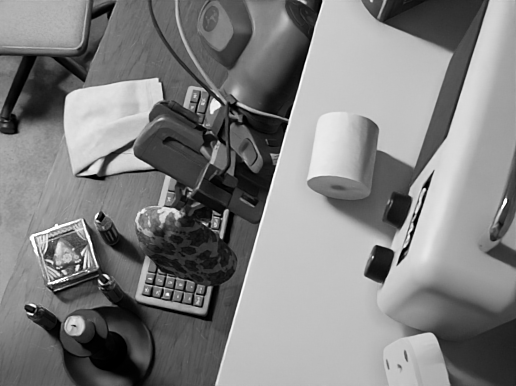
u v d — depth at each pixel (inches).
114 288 49.45
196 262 44.18
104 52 59.18
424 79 27.11
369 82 26.94
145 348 51.61
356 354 23.75
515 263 18.67
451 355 23.90
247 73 34.49
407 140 26.28
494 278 18.51
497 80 20.35
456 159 19.65
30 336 51.66
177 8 34.66
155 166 38.03
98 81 58.33
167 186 55.28
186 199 40.31
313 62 27.08
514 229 18.96
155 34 59.96
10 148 86.87
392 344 22.10
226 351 23.56
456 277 18.55
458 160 19.62
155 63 59.11
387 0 26.41
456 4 28.26
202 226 42.25
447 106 22.05
